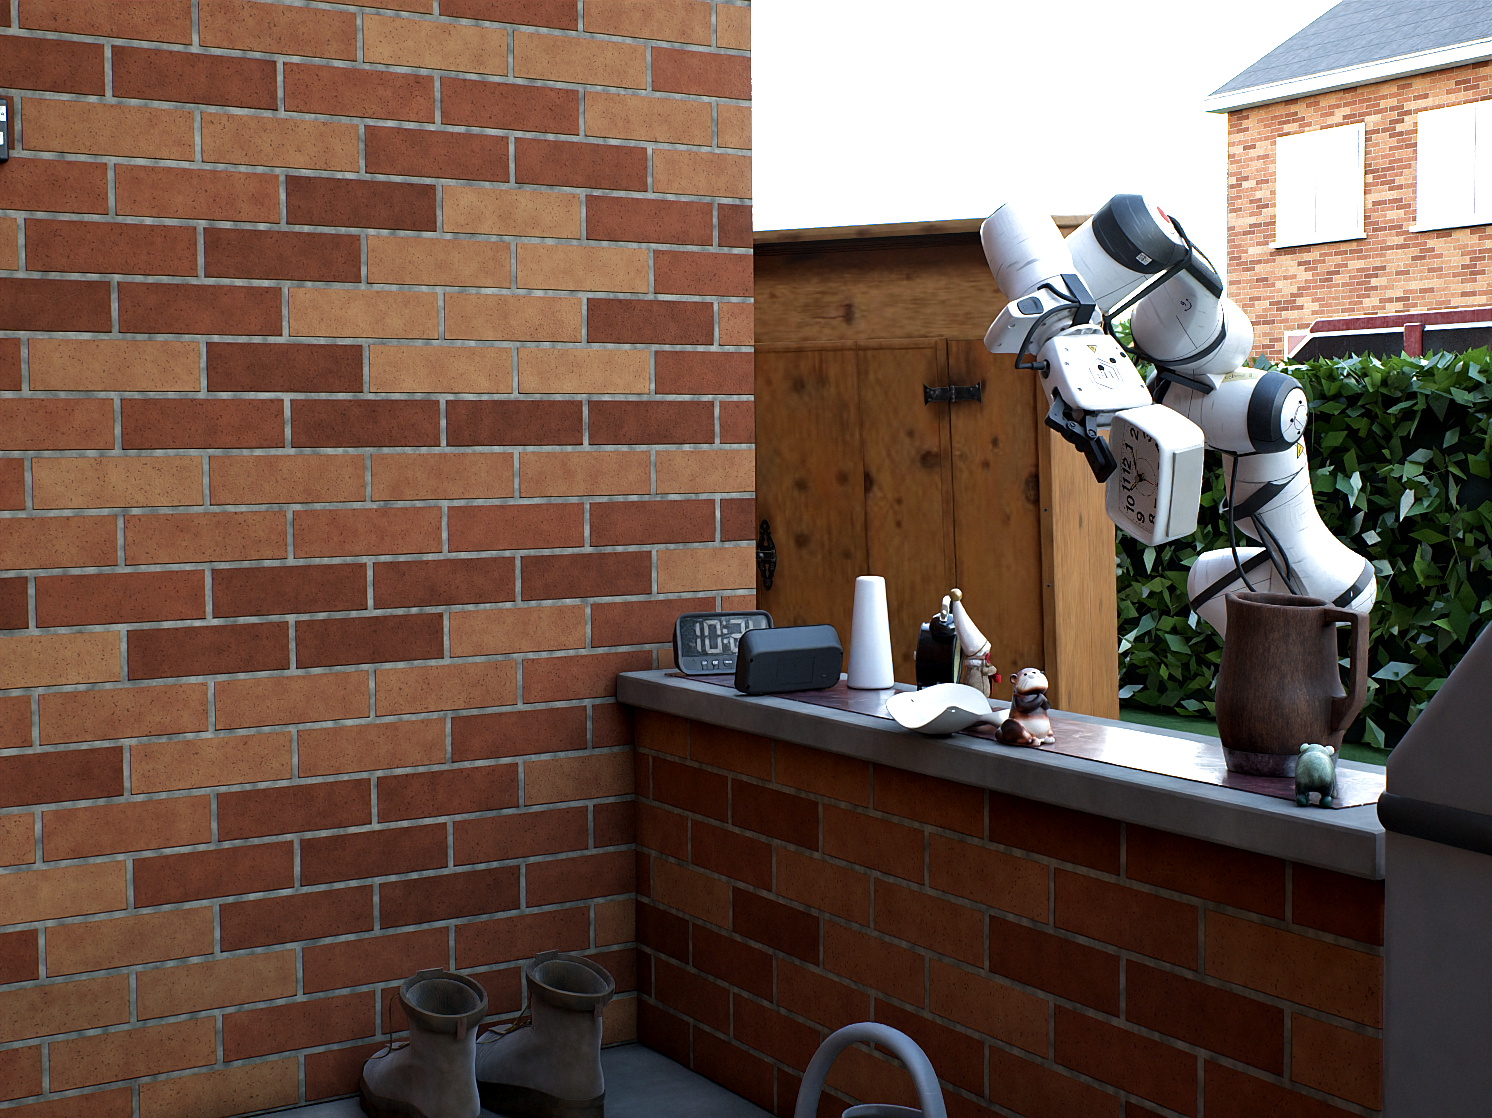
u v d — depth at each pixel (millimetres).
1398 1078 1550
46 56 2446
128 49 2498
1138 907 2005
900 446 3695
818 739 2446
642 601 2929
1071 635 3700
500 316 2786
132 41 2500
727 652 2866
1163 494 1971
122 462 2518
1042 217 2167
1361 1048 1763
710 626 2868
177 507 2557
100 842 2524
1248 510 2606
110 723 2524
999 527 3643
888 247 3649
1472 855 1473
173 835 2574
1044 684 2185
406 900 2751
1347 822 1744
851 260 3685
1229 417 2466
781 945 2595
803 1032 2557
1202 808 1880
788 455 3797
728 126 2970
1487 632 1457
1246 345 2451
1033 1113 2161
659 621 2945
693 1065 2810
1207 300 2316
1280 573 2624
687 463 2959
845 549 3777
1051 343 2089
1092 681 3843
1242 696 1968
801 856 2545
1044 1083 2143
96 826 2521
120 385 2512
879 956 2403
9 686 2457
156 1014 2573
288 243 2619
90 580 2503
